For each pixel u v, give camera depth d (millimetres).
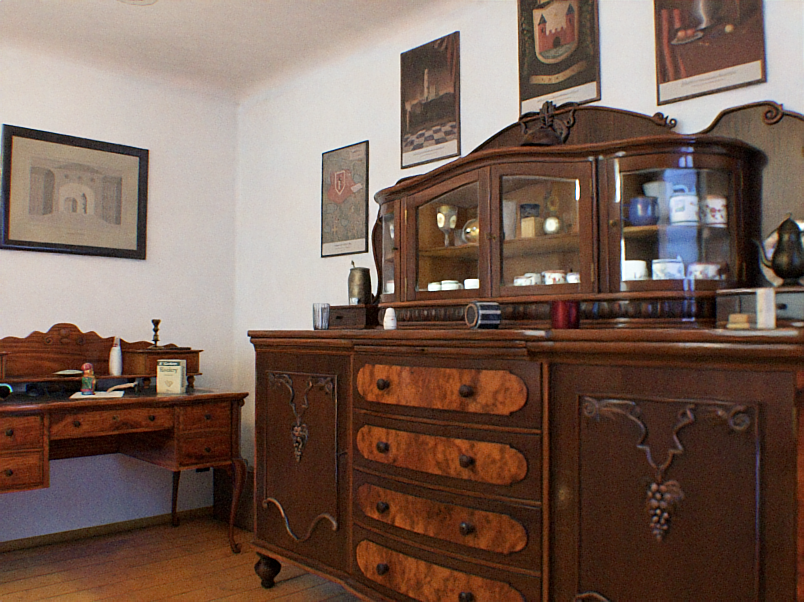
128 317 3705
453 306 2429
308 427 2592
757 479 1461
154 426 3044
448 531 2009
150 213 3810
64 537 3415
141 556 3206
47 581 2846
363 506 2308
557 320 1952
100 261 3610
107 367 3529
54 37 3314
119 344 3576
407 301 2603
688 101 2250
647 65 2355
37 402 2732
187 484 3908
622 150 2003
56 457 3314
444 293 2464
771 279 1970
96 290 3590
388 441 2206
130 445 3434
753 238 1886
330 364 2518
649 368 1658
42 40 3335
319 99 3664
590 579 1742
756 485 1461
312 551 2559
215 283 4075
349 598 2725
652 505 1623
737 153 2004
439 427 2053
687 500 1574
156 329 3585
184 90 3956
